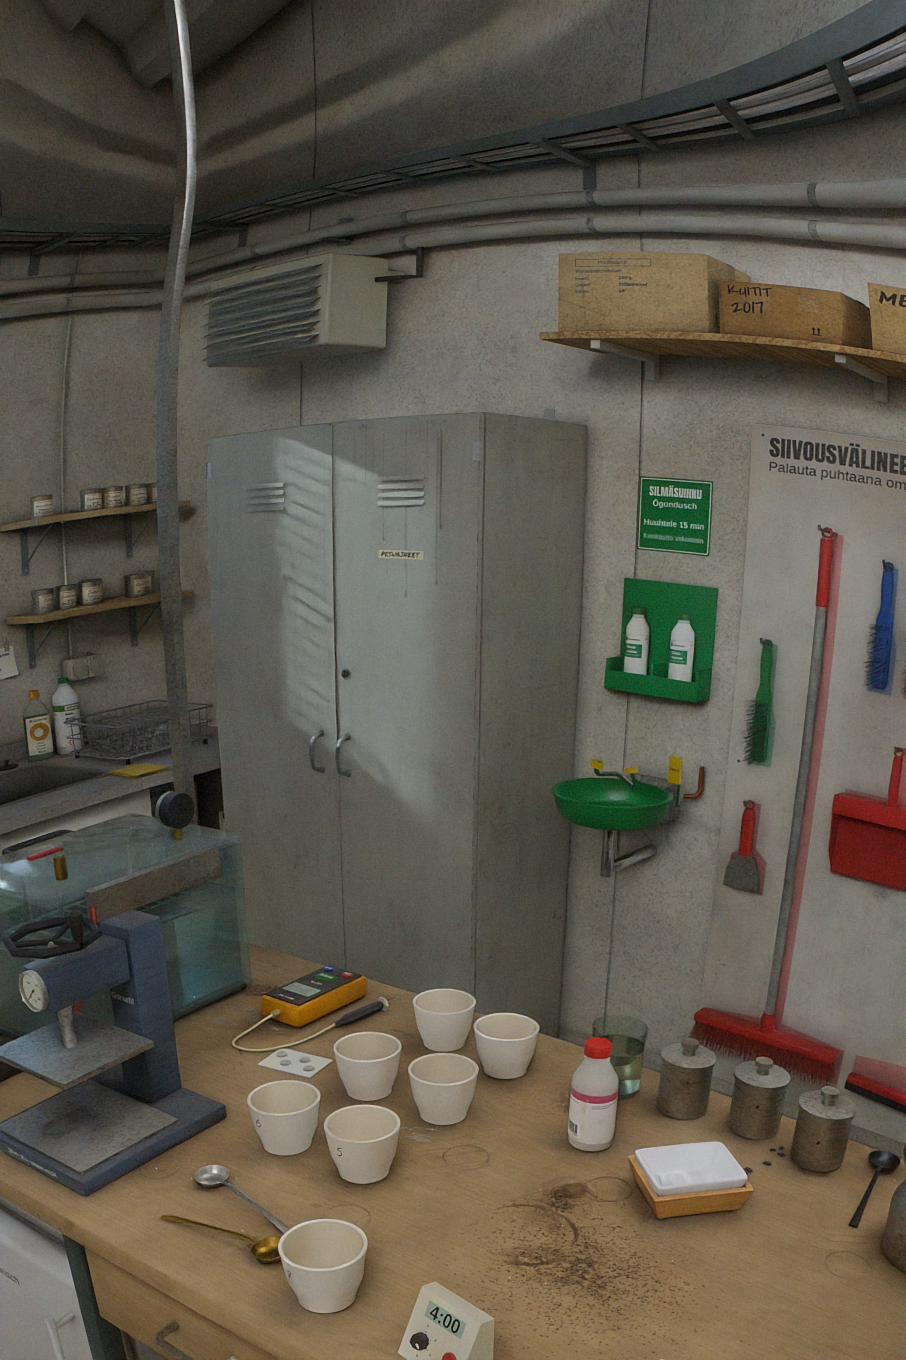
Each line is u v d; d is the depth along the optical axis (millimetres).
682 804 2693
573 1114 1429
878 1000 2776
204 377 2880
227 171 2221
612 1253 1280
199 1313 1241
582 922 3219
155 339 2813
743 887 2817
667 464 2340
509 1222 1325
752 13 1424
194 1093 1521
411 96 1831
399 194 2083
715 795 2771
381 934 3087
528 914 3073
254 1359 1271
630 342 1981
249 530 2621
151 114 2097
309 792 2979
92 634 3326
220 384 2869
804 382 2008
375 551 2455
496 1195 1369
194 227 2245
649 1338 1166
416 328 2431
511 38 1650
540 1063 1642
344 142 2000
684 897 2980
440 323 2386
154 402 2992
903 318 1534
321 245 2340
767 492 2236
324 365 2652
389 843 2907
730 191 1599
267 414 2857
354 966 3210
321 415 2768
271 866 3207
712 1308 1205
